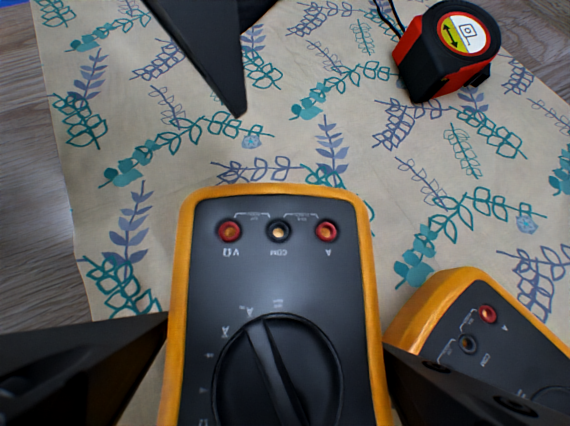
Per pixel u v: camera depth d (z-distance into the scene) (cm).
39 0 24.9
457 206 18.0
